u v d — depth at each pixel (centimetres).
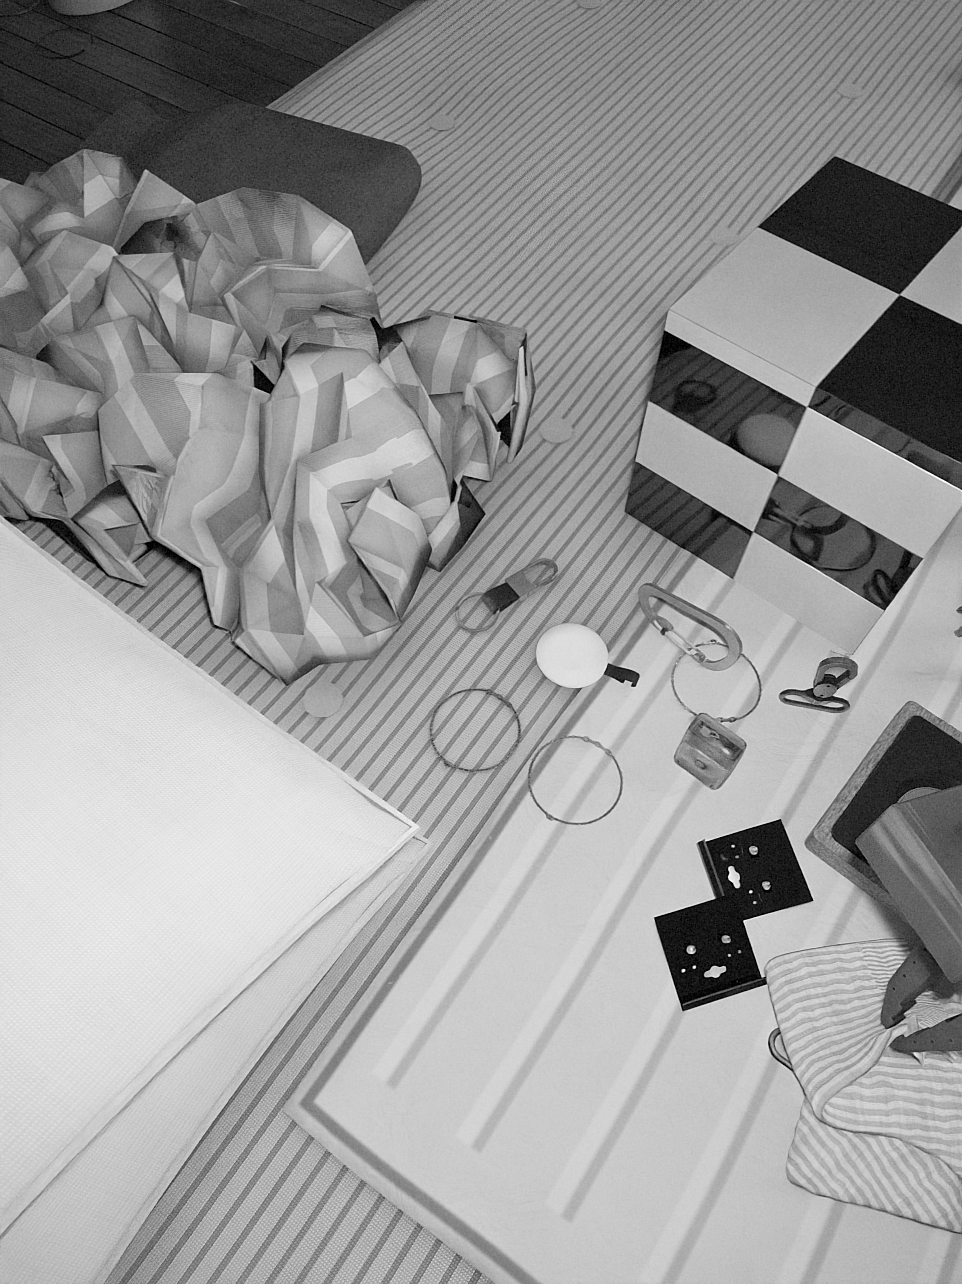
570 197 89.3
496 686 62.3
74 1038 31.4
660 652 63.0
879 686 61.8
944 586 65.8
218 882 34.5
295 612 60.4
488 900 54.6
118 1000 32.2
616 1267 45.4
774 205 88.6
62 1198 38.6
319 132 86.1
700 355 53.6
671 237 86.5
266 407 56.8
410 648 64.0
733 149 93.1
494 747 60.0
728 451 57.5
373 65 101.4
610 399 75.8
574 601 65.9
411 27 105.4
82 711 36.3
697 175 90.9
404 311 81.2
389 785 58.8
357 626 63.4
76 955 31.7
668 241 86.2
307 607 58.1
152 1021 33.4
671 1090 49.5
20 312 71.2
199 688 39.8
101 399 67.1
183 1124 42.8
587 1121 48.8
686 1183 47.3
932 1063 48.3
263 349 67.2
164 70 201.2
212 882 34.4
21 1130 30.8
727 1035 50.9
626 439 73.7
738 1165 47.7
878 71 100.3
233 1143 48.7
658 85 98.7
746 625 64.1
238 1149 48.6
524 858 55.8
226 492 58.1
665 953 52.1
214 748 37.1
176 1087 42.1
